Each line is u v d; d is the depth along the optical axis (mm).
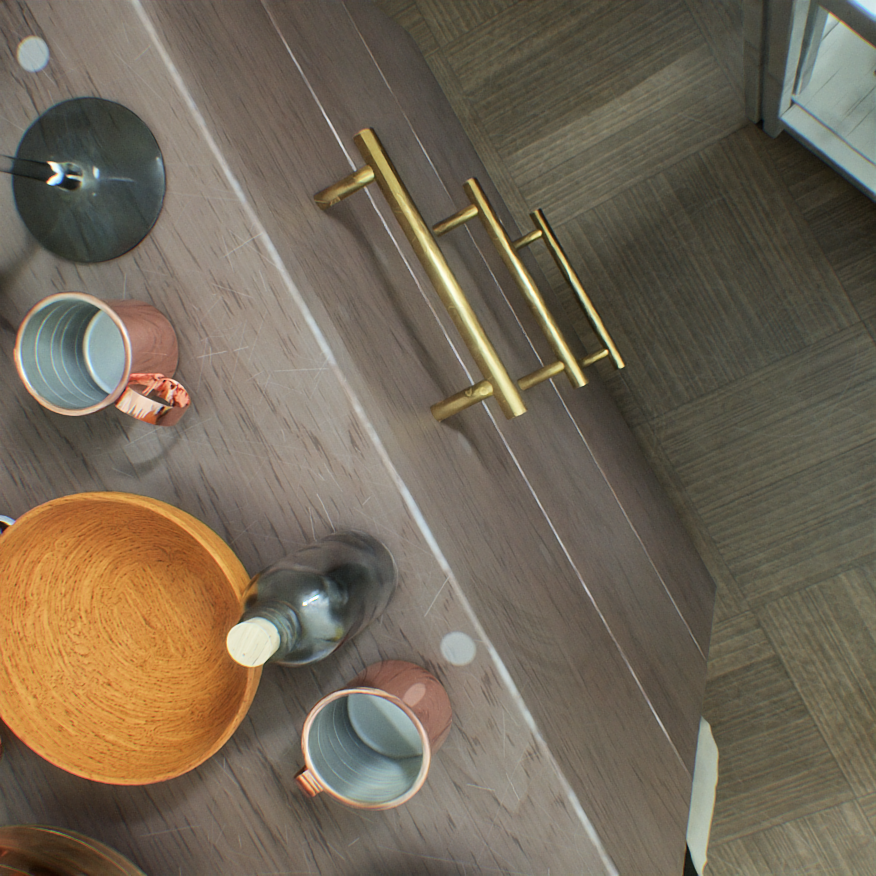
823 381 1157
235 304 452
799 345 1158
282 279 445
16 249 474
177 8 526
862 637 1179
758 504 1189
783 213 1146
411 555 445
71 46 456
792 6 632
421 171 847
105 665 470
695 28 1146
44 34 459
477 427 630
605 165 1186
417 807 459
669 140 1166
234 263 449
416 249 556
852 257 1135
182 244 454
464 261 824
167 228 455
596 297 1206
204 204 450
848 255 1135
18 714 444
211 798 483
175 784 487
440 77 1220
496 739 446
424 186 829
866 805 1199
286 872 478
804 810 1217
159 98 449
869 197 1026
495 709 444
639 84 1167
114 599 473
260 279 447
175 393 457
